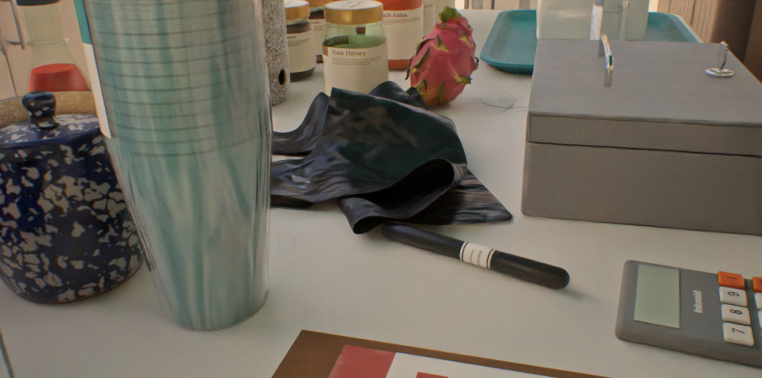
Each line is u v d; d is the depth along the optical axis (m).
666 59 0.611
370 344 0.377
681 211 0.488
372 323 0.400
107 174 0.407
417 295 0.425
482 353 0.372
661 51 0.640
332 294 0.429
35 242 0.394
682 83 0.540
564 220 0.514
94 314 0.415
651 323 0.375
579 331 0.388
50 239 0.395
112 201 0.411
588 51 0.646
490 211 0.525
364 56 0.724
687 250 0.468
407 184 0.571
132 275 0.450
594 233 0.494
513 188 0.569
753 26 2.752
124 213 0.420
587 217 0.508
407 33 0.905
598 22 0.898
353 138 0.595
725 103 0.490
